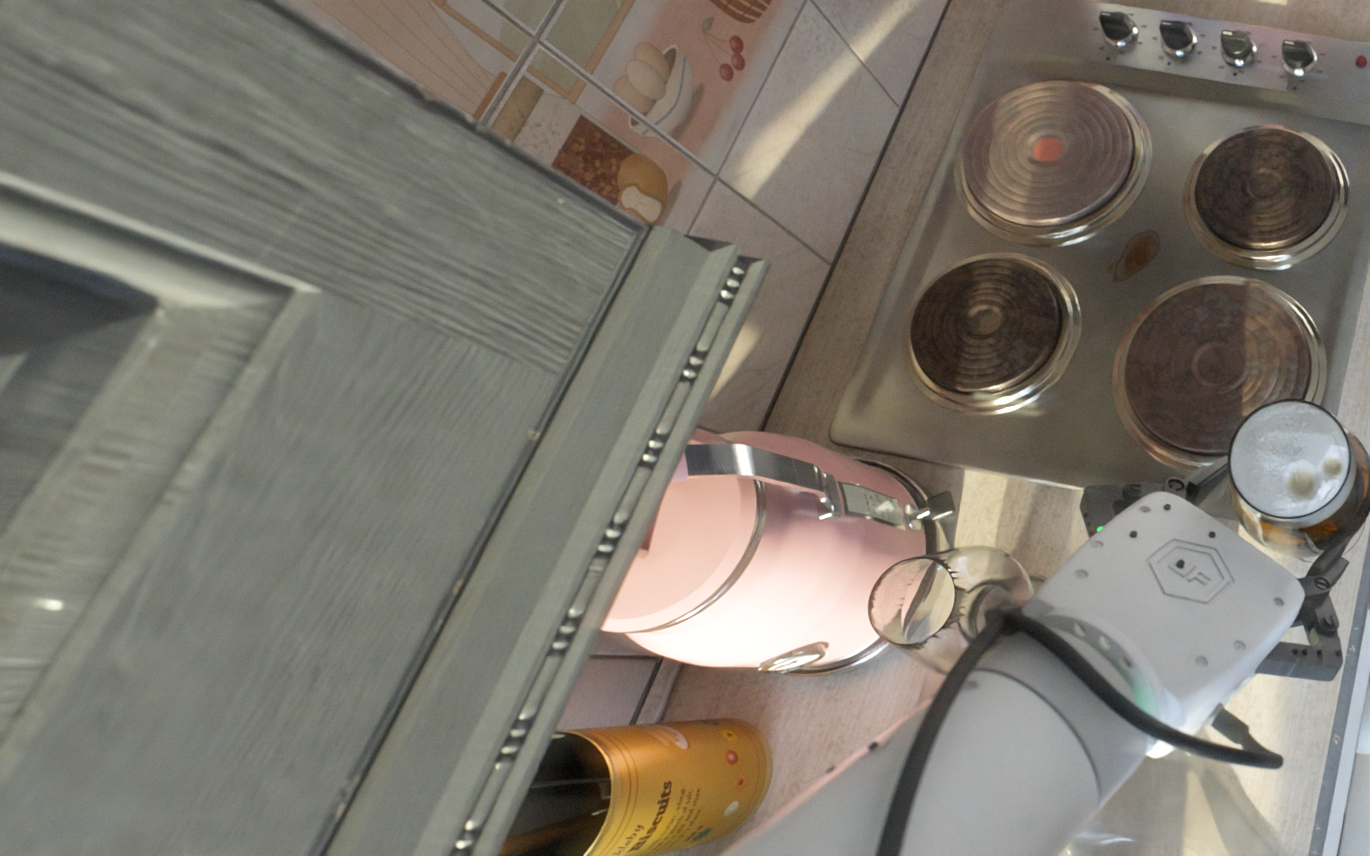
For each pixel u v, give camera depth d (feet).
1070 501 2.445
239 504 0.680
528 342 0.877
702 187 2.157
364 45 1.451
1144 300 2.639
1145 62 2.876
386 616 0.796
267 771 0.729
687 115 2.079
